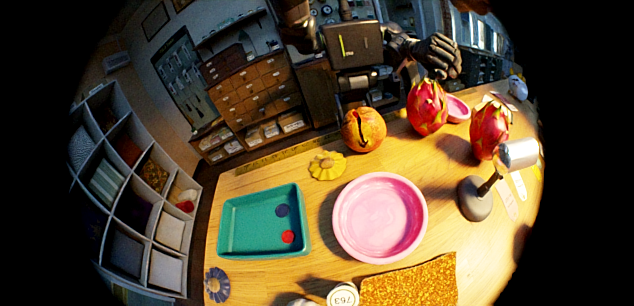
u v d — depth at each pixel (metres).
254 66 1.220
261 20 1.141
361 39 0.496
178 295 0.551
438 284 0.072
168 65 1.079
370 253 0.134
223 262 0.179
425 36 1.313
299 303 0.100
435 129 0.187
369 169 0.231
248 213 0.237
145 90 1.149
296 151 0.319
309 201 0.226
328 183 0.239
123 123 0.693
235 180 0.316
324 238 0.177
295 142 1.846
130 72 0.780
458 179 0.148
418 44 0.187
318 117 1.690
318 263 0.154
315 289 0.129
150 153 1.118
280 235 0.194
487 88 0.237
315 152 0.299
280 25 0.235
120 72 0.587
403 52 0.249
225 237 0.197
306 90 1.439
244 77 1.245
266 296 0.131
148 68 0.985
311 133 1.876
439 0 0.600
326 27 0.468
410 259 0.116
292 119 1.763
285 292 0.133
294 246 0.176
